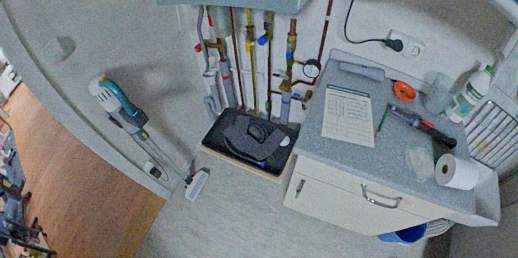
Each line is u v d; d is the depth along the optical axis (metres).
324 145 0.468
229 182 1.262
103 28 0.464
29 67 0.260
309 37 0.661
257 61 0.864
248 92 1.074
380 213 0.635
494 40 0.294
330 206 0.780
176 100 0.989
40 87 0.318
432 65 0.506
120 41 0.552
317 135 0.484
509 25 0.200
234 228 1.095
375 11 0.478
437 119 0.516
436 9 0.366
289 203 0.995
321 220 1.114
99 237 0.990
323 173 0.565
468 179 0.323
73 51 0.396
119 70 0.600
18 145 1.412
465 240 0.787
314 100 0.552
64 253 0.857
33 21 0.217
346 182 0.550
